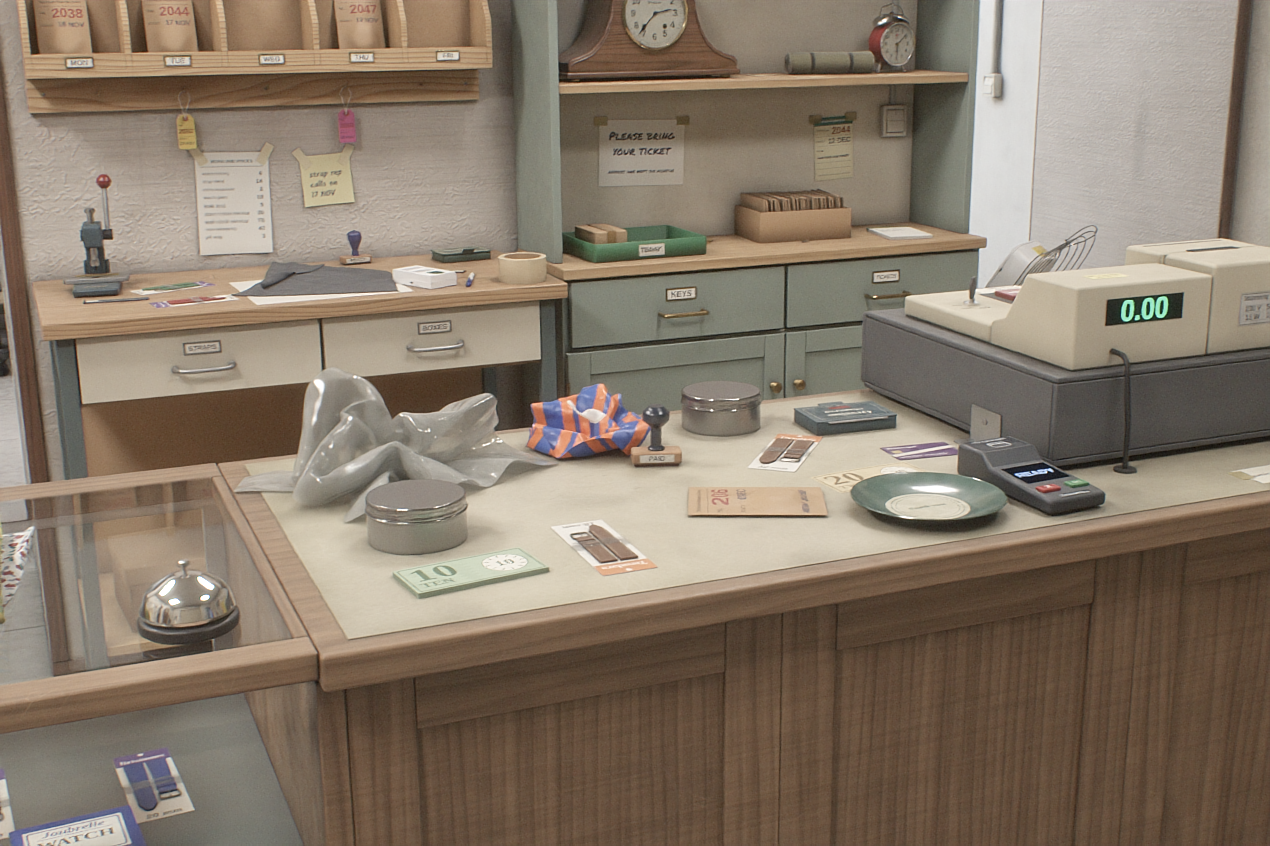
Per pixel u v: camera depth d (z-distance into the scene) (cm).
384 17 327.8
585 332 329.7
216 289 303.2
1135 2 452.6
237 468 181.5
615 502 168.2
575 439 185.9
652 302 334.2
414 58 320.7
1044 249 400.5
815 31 366.9
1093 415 177.6
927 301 203.6
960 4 359.4
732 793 152.4
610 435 181.5
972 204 547.6
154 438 328.0
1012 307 185.7
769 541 156.0
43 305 288.2
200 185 321.8
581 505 167.2
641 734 147.2
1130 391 176.4
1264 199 421.9
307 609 139.6
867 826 160.9
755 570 148.1
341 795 135.9
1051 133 494.8
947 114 369.1
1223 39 422.4
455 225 345.7
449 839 141.8
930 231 373.2
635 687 145.2
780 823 155.7
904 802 162.1
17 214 308.8
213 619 132.2
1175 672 173.0
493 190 347.2
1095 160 476.7
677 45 336.1
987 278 544.2
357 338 296.1
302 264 326.3
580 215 354.9
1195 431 184.3
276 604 140.9
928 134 377.5
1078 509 165.2
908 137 383.9
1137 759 173.3
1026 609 161.7
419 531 152.0
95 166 313.2
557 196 326.6
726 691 149.3
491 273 319.3
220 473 179.5
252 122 323.1
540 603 140.3
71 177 311.9
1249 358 184.9
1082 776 170.6
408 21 329.9
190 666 127.6
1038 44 503.9
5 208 307.6
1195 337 182.7
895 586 151.2
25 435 319.6
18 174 307.9
